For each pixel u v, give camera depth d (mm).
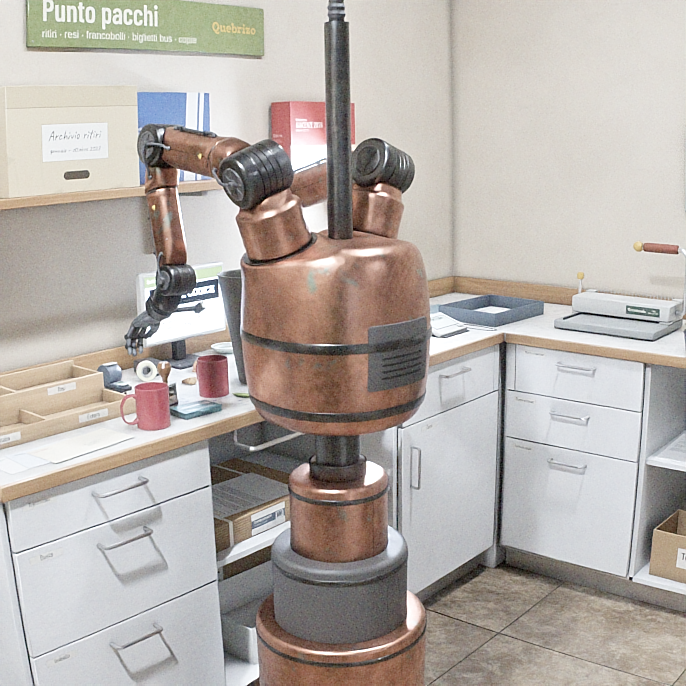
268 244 1821
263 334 1865
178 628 2211
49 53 2429
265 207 1799
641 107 3354
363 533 1982
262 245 1825
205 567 2260
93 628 2009
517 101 3697
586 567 3149
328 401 1823
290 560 1994
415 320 1862
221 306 2898
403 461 2845
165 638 2181
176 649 2212
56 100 2209
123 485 2039
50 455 1972
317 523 1972
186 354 2907
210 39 2842
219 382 2433
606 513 3045
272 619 2083
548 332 3183
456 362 3003
